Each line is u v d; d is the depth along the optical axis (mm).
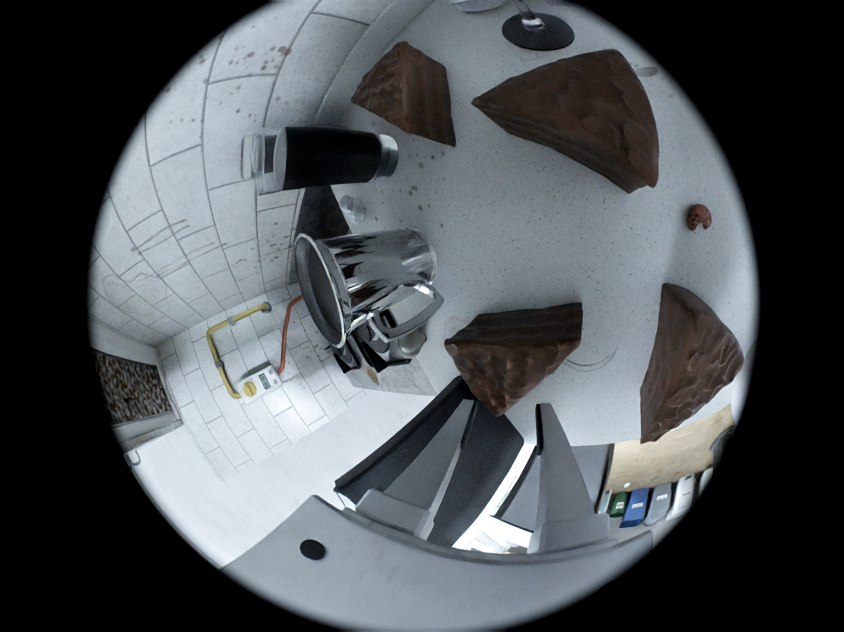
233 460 383
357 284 148
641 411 85
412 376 420
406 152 191
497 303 191
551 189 120
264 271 552
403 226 236
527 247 153
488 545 835
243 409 503
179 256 216
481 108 79
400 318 308
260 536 243
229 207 249
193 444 288
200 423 352
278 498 422
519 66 77
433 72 105
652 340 93
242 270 457
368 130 210
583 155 76
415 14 67
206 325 495
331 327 195
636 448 625
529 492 472
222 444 383
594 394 143
